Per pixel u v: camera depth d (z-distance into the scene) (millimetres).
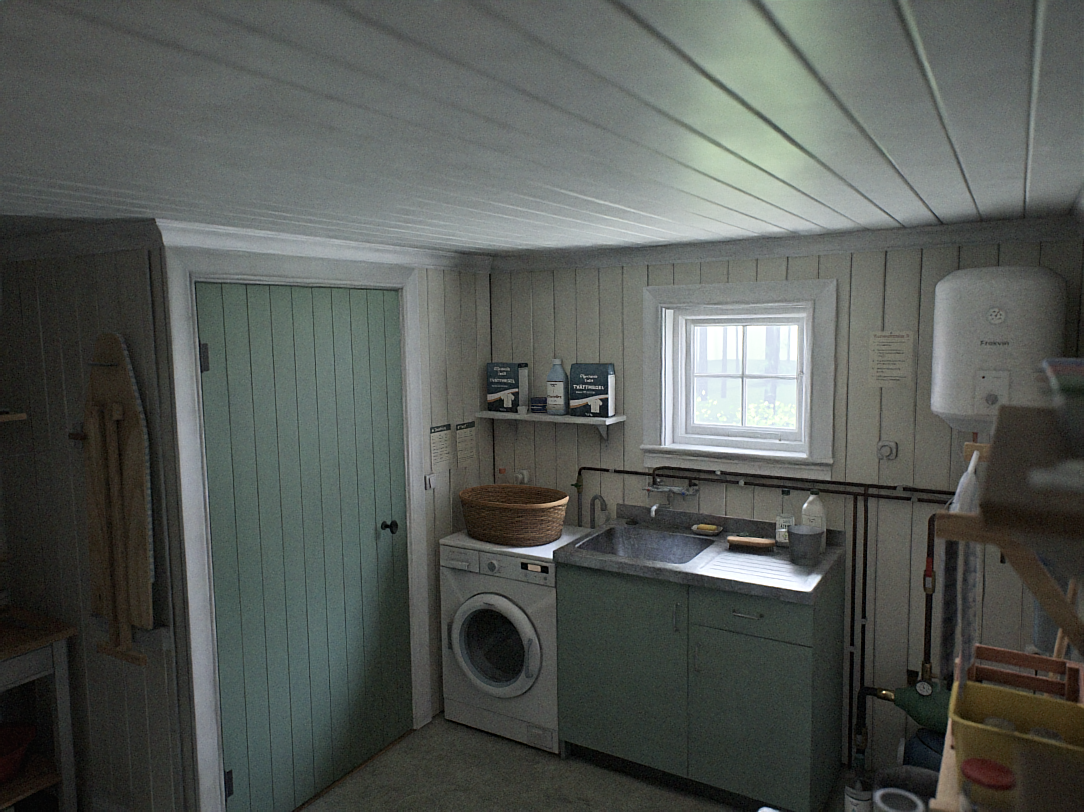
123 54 923
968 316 2494
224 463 2593
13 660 2684
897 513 2991
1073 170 1768
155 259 2413
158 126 1248
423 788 3056
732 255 3202
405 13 808
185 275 2429
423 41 887
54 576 2915
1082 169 1759
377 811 2920
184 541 2463
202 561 2524
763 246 3119
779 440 3291
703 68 1012
